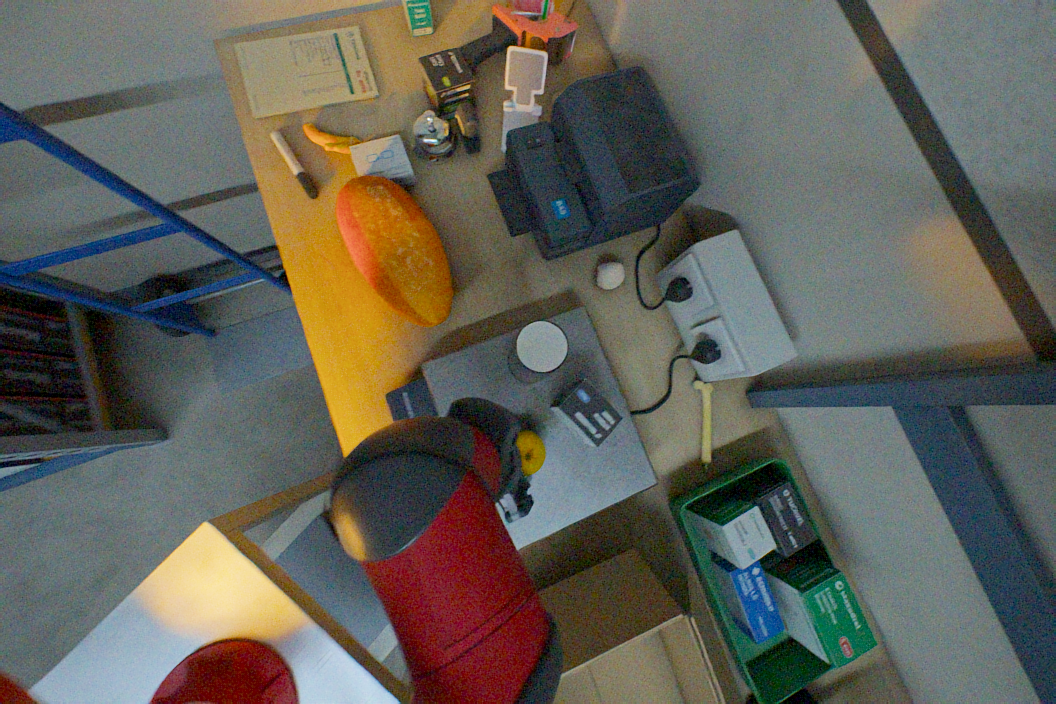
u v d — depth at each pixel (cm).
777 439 71.5
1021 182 34.2
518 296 69.8
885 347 50.2
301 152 69.3
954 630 54.9
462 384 59.7
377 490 23.2
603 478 60.0
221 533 65.6
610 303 71.9
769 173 57.2
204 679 58.6
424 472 24.1
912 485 53.3
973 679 54.8
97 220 101.5
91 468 128.1
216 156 96.9
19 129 54.6
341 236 67.6
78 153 61.9
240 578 64.4
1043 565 40.0
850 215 48.6
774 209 58.6
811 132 49.5
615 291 72.5
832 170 48.7
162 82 76.7
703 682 48.0
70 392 113.3
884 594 64.5
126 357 135.3
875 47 40.5
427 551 22.9
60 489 126.0
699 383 69.7
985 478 40.9
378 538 22.8
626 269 73.6
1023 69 31.9
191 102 82.4
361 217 59.7
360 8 77.5
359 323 65.3
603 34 83.0
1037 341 36.7
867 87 42.3
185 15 68.1
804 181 52.6
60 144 59.3
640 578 52.8
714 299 59.5
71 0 61.0
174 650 61.5
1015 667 48.9
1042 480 40.0
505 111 75.6
